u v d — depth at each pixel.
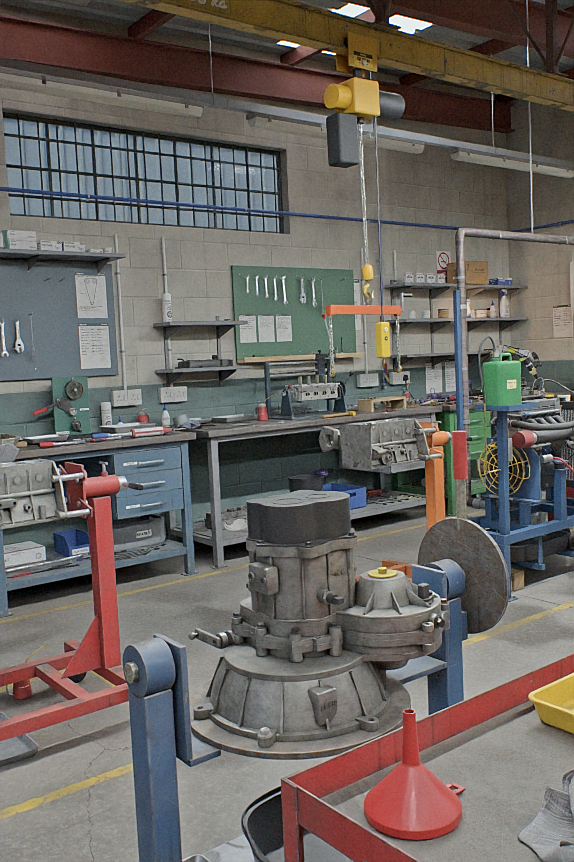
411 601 1.501
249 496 6.320
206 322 5.735
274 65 6.210
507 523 4.388
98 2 5.119
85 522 5.513
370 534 6.166
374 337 7.052
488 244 7.916
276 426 5.560
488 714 1.271
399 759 1.155
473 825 0.991
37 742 2.987
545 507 5.190
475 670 3.467
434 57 4.227
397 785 1.000
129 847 2.311
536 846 0.938
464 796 1.057
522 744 1.188
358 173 6.870
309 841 1.702
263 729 1.339
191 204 5.858
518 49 6.617
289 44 6.114
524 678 1.323
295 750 1.316
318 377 6.131
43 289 5.245
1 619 4.483
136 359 5.696
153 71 5.621
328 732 1.351
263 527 1.467
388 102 3.964
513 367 4.293
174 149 5.889
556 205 7.634
